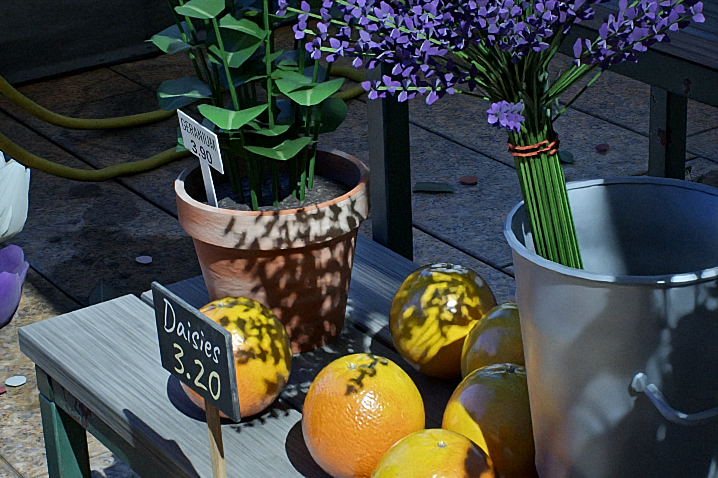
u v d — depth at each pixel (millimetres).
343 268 1244
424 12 762
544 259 892
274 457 1122
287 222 1188
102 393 1210
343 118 1250
